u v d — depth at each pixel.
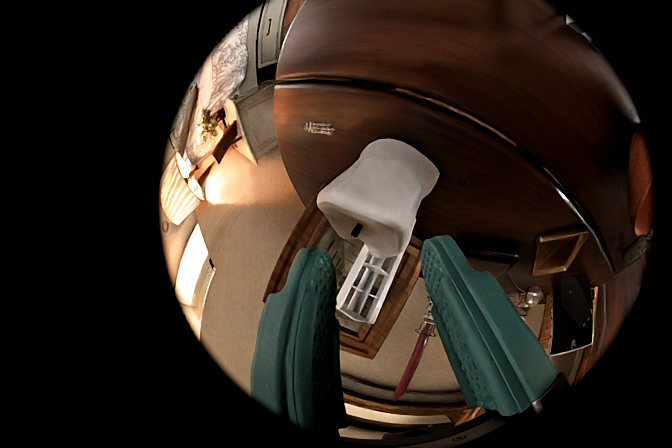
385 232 0.088
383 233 0.090
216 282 0.160
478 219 0.146
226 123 0.308
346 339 0.139
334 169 0.168
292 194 0.495
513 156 0.086
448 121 0.088
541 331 0.202
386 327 0.159
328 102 0.100
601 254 0.083
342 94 0.092
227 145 0.275
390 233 0.086
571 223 0.093
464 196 0.131
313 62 0.069
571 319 0.102
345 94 0.091
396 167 0.093
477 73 0.056
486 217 0.140
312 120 0.119
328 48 0.059
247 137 0.364
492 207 0.127
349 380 0.178
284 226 0.415
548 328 0.192
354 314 0.106
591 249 0.093
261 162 0.532
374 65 0.069
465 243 0.169
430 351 0.303
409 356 0.285
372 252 0.111
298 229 0.160
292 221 0.436
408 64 0.065
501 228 0.143
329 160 0.159
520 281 0.232
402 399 0.159
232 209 0.347
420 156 0.107
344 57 0.066
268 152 0.584
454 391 0.197
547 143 0.065
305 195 0.268
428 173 0.113
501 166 0.095
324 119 0.115
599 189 0.053
